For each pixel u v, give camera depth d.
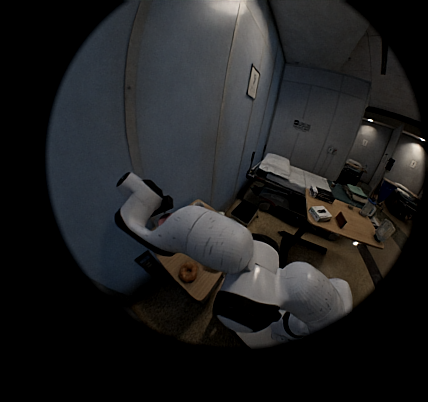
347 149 1.720
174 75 0.401
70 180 0.174
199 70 0.496
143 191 0.283
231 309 0.096
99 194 0.272
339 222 0.626
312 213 0.710
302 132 2.115
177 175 0.623
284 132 2.306
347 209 0.791
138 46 0.232
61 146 0.138
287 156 2.402
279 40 1.260
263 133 2.072
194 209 0.217
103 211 0.289
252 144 1.689
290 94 2.029
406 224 1.185
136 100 0.315
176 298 0.549
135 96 0.307
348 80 1.386
